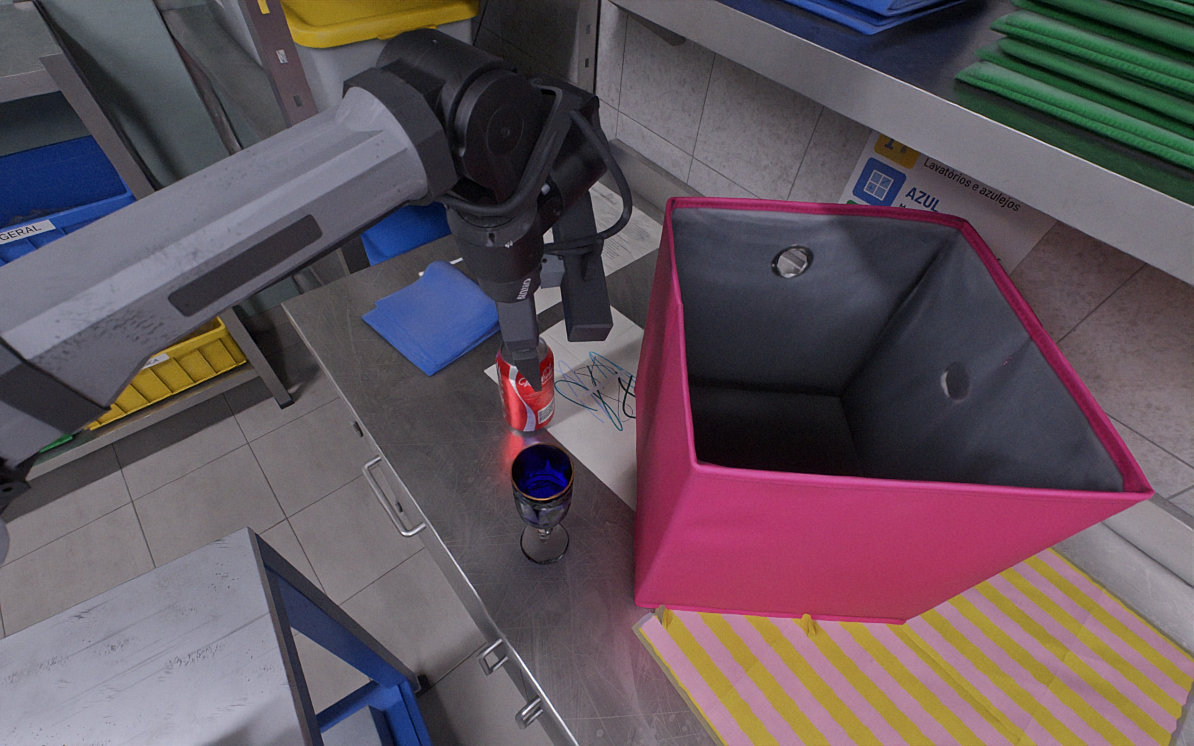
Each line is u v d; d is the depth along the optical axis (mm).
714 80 753
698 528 365
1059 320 568
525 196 299
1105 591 560
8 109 1143
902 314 553
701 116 800
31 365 175
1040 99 289
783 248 512
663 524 387
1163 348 513
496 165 276
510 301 403
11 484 189
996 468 422
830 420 657
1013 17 286
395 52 261
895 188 631
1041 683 501
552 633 501
